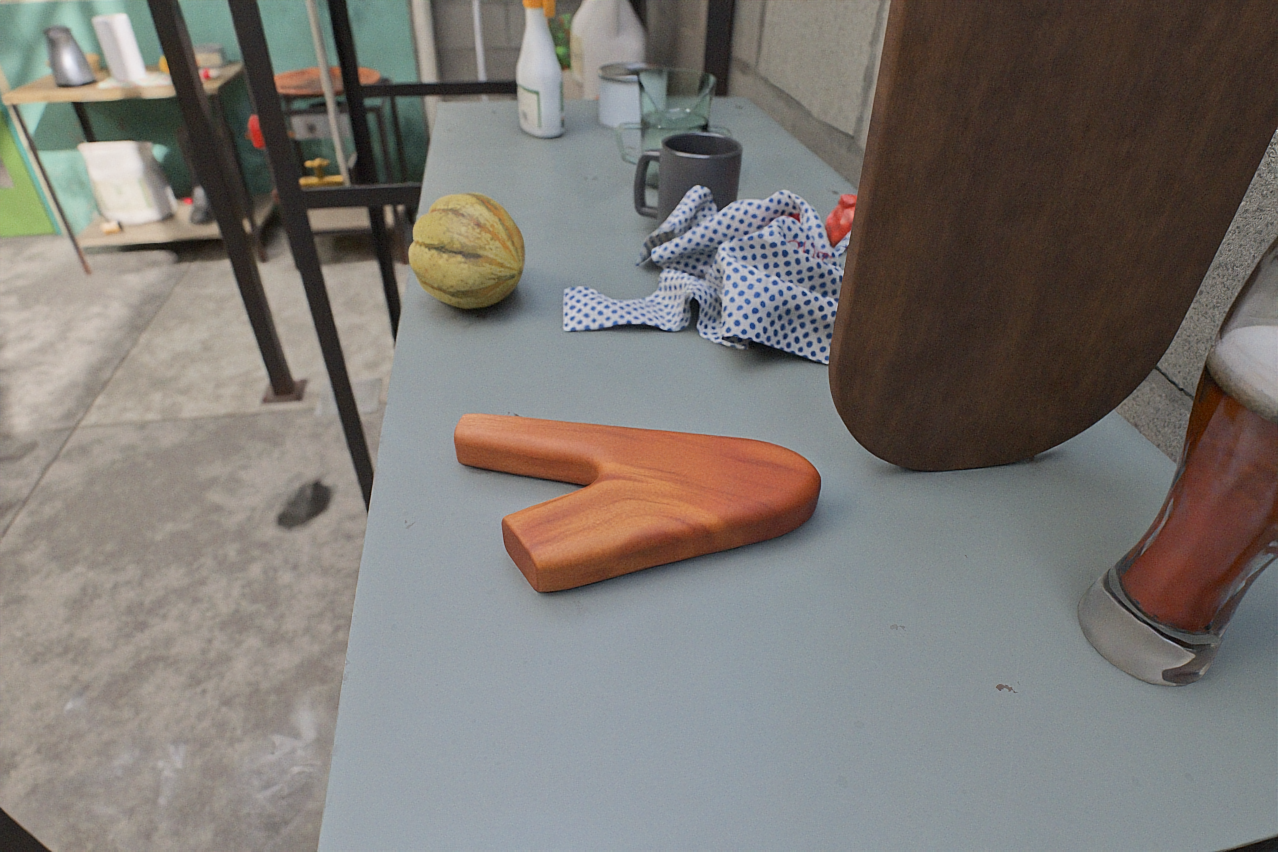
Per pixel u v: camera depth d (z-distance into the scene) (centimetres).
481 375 53.2
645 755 30.6
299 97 287.8
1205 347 44.9
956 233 35.3
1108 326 40.3
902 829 28.3
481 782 29.4
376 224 222.1
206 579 181.9
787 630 35.9
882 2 78.8
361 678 33.1
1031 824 28.5
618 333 58.5
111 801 136.9
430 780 29.4
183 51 179.2
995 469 46.2
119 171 307.7
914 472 45.8
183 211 335.3
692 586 38.0
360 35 321.7
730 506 38.6
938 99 31.1
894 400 41.4
